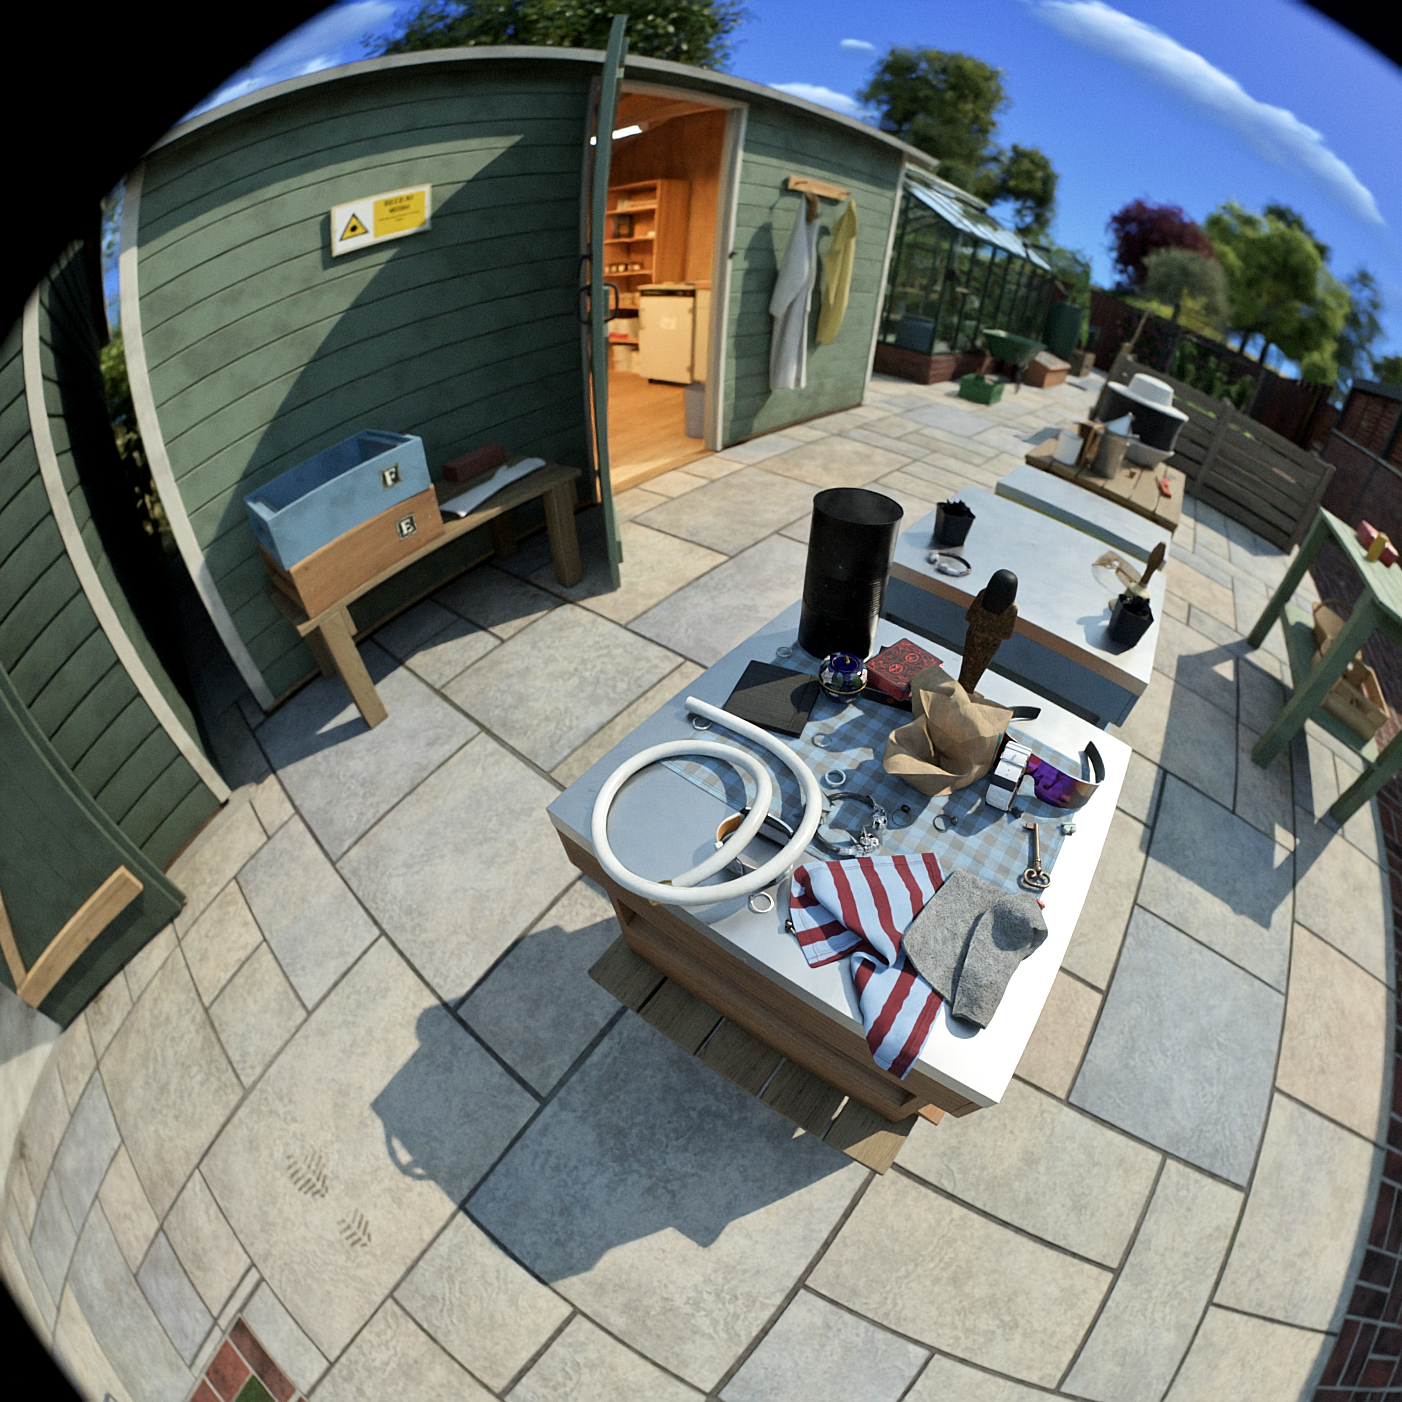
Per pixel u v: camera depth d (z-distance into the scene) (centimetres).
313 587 102.4
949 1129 100.0
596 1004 106.9
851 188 204.4
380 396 116.8
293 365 83.2
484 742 142.4
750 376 260.2
